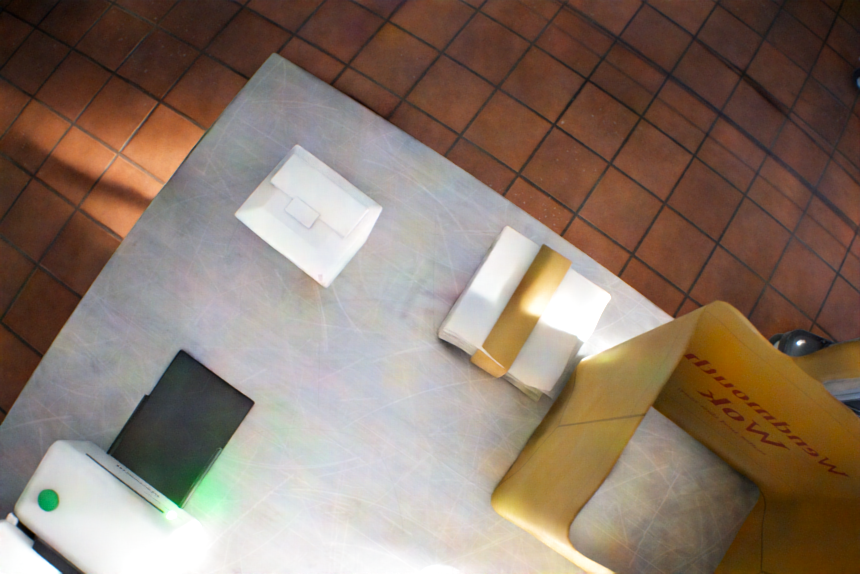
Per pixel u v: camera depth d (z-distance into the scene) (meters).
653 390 0.445
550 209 1.634
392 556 0.712
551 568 0.721
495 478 0.723
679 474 0.736
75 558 0.600
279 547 0.705
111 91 1.587
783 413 0.526
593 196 1.643
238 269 0.720
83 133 1.576
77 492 0.604
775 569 0.628
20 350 1.535
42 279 1.549
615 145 1.655
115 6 1.601
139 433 0.694
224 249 0.720
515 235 0.678
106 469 0.625
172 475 0.693
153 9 1.607
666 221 1.651
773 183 1.679
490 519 0.720
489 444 0.725
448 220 0.737
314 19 1.629
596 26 1.676
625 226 1.643
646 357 0.510
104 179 1.572
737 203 1.668
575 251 0.744
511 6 1.664
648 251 1.643
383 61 1.632
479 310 0.670
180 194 0.721
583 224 1.637
